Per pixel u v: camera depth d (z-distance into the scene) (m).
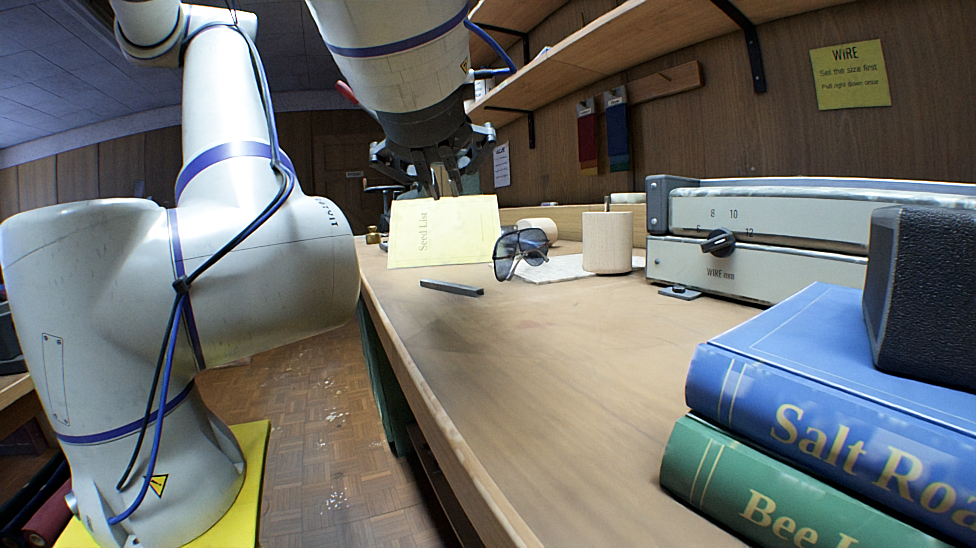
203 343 0.207
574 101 0.983
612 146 0.816
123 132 2.429
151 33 0.238
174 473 0.167
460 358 0.206
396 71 0.174
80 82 1.381
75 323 0.116
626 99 0.749
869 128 0.313
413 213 0.627
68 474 0.434
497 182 1.515
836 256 0.180
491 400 0.157
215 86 0.315
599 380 0.168
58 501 0.329
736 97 0.534
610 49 0.658
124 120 2.401
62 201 2.062
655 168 0.764
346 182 3.613
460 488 0.128
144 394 0.161
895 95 0.254
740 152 0.558
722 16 0.442
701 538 0.067
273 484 1.017
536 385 0.169
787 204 0.213
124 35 0.243
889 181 0.163
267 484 1.009
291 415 1.519
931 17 0.154
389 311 0.315
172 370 0.192
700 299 0.296
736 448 0.069
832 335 0.077
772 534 0.053
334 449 1.285
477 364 0.197
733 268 0.268
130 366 0.153
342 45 0.155
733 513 0.064
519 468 0.109
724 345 0.085
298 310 0.276
